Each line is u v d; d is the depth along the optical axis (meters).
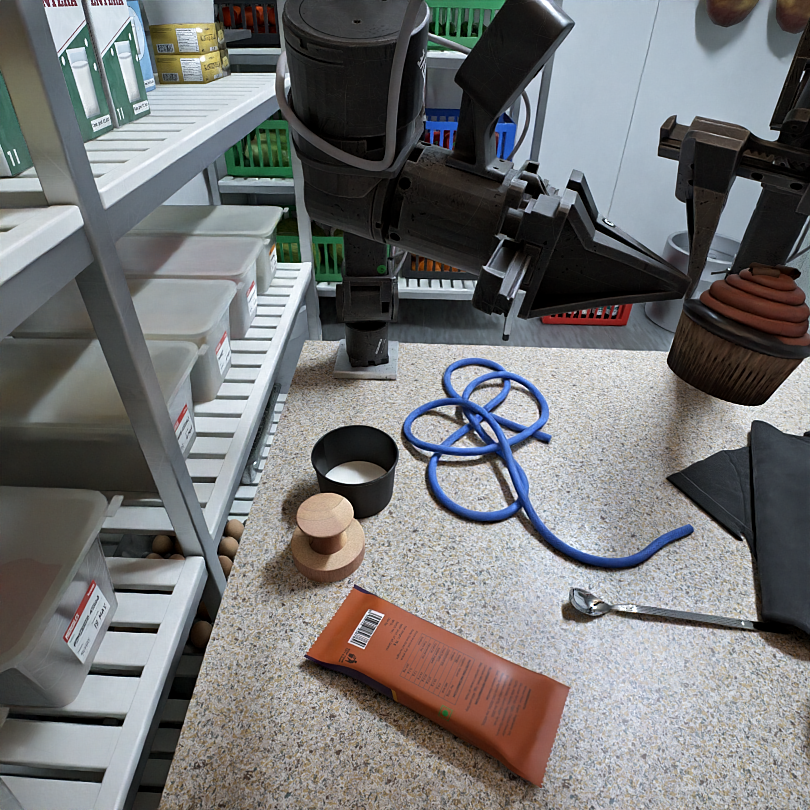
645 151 2.274
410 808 0.342
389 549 0.509
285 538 0.516
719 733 0.381
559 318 2.402
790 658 0.427
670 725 0.386
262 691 0.400
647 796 0.348
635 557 0.496
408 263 2.174
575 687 0.408
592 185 2.371
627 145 2.260
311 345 0.800
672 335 2.386
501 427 0.658
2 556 0.442
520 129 2.227
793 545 0.498
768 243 0.577
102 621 0.514
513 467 0.571
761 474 0.573
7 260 0.298
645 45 2.022
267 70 2.091
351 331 0.707
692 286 0.267
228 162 1.878
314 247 2.190
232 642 0.431
